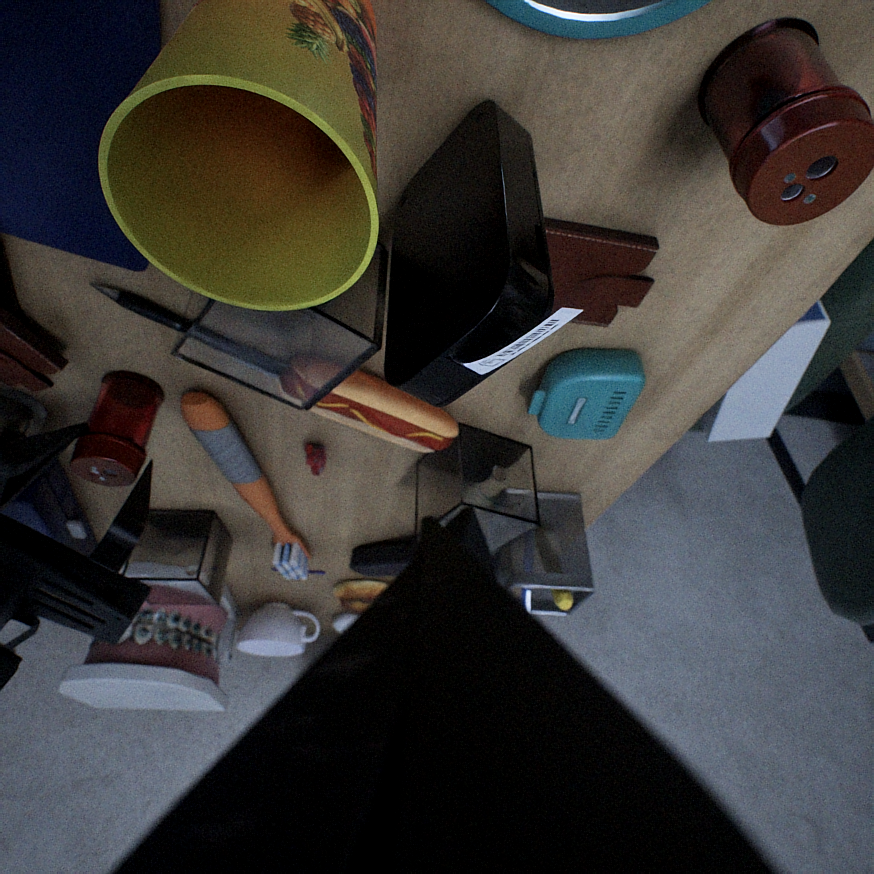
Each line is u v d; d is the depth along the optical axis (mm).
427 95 273
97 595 347
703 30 251
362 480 577
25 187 310
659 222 330
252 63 154
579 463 549
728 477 1444
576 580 544
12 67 264
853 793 1093
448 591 60
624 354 411
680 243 342
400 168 304
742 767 1071
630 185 312
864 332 773
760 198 233
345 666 53
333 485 586
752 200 233
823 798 1075
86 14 246
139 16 245
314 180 244
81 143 289
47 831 837
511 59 260
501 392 459
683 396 463
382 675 50
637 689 1110
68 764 874
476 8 244
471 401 469
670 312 388
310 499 611
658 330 402
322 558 745
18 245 344
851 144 215
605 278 348
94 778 871
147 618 739
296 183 244
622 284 352
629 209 324
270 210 235
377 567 685
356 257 200
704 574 1278
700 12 246
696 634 1196
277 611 865
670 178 308
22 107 277
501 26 249
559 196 317
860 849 1049
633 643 1158
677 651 1168
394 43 255
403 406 431
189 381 449
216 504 619
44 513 527
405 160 300
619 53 258
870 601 734
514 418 488
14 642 365
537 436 511
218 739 927
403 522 657
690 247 345
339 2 205
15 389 457
